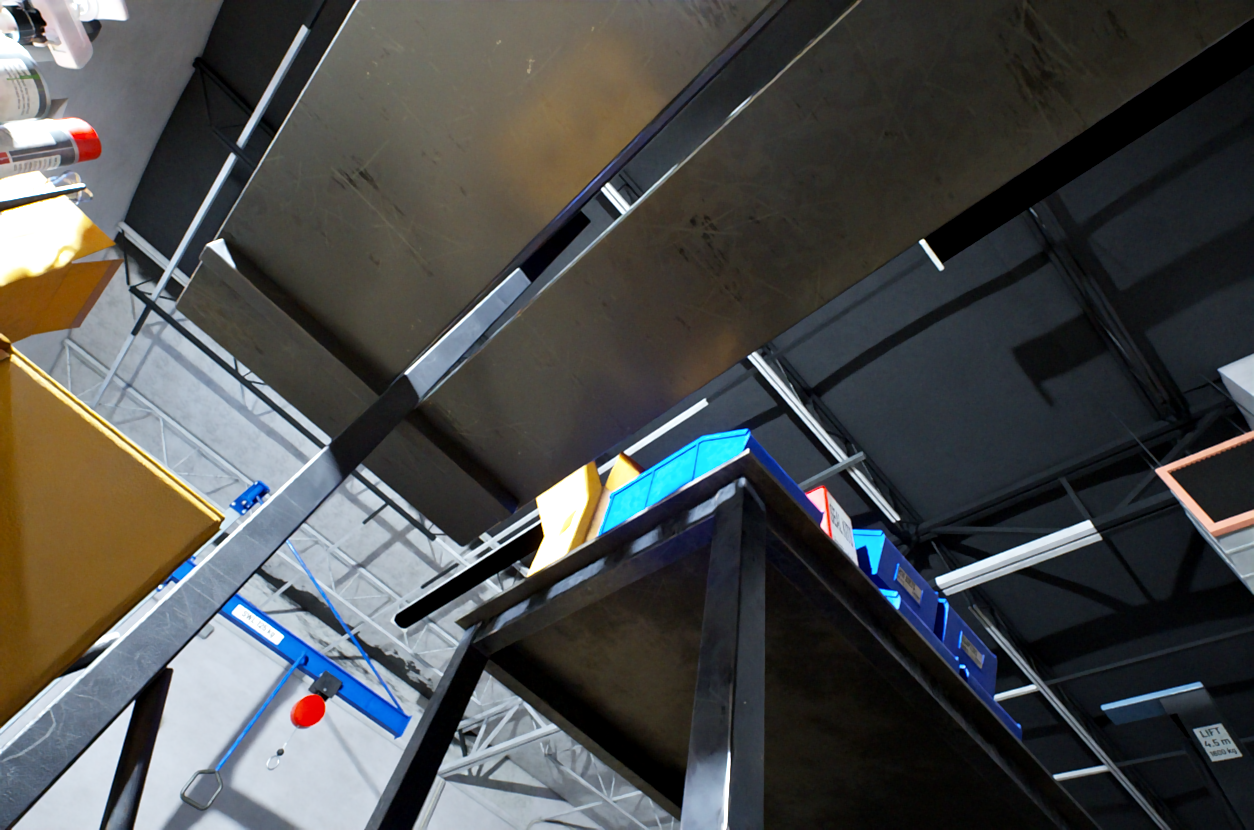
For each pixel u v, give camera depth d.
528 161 0.653
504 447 0.872
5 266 1.129
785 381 4.661
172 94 4.347
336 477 0.711
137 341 5.798
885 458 4.840
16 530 0.153
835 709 1.052
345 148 0.686
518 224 0.692
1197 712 2.572
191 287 0.834
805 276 0.657
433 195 0.694
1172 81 2.536
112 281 5.470
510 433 0.856
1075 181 3.584
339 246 0.754
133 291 4.918
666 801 1.234
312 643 7.542
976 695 0.969
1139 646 5.256
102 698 0.466
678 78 0.583
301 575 6.566
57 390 0.175
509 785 8.436
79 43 1.189
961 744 0.956
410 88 0.638
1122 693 5.608
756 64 3.591
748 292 0.679
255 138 4.493
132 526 0.172
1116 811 6.486
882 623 0.918
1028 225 3.748
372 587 7.139
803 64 0.556
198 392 5.994
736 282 0.676
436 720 0.962
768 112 0.582
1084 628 5.292
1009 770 0.985
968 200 0.587
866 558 1.123
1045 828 1.026
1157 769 6.059
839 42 0.542
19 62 0.846
